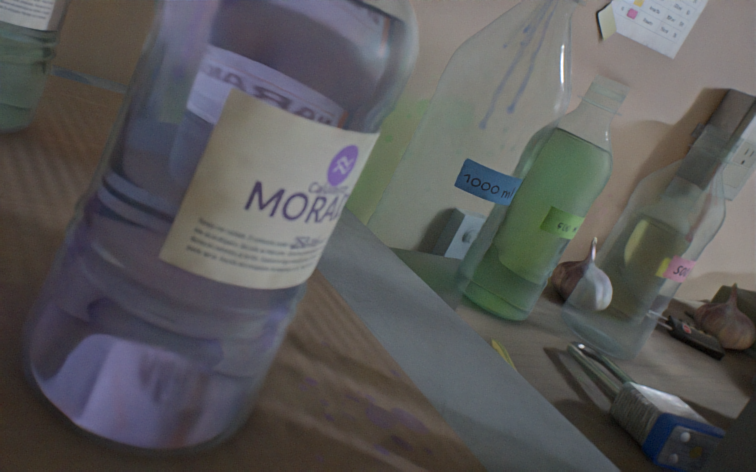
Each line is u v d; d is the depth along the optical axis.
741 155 0.778
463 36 0.559
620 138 0.728
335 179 0.141
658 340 0.697
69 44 0.409
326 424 0.188
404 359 0.244
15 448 0.139
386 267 0.319
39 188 0.242
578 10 0.611
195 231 0.134
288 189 0.134
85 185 0.260
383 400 0.211
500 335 0.526
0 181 0.235
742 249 0.978
